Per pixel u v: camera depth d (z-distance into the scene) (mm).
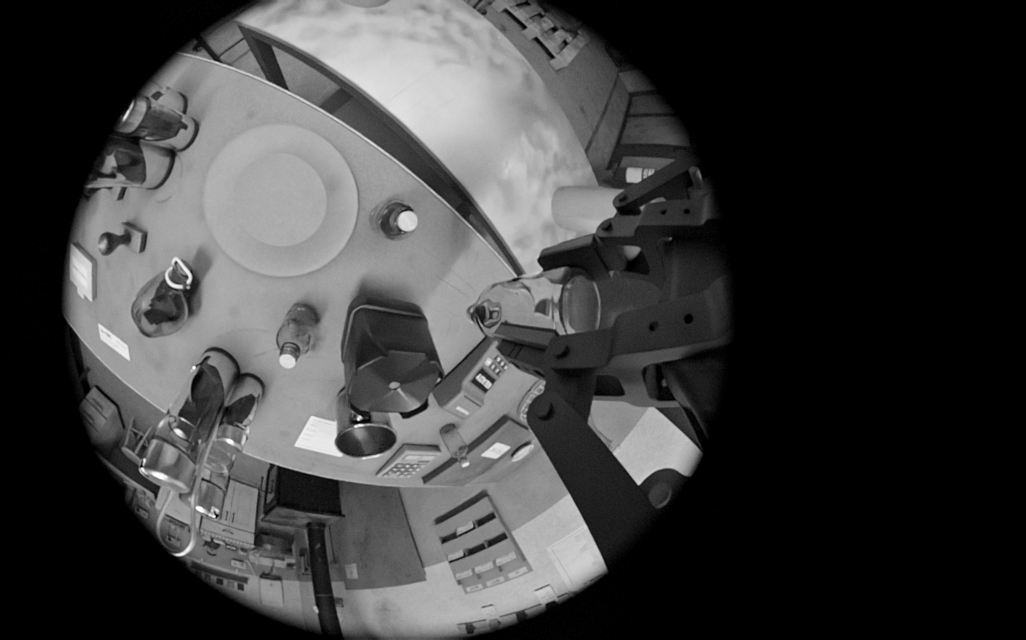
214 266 219
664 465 257
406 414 192
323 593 491
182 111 116
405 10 152
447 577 564
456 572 547
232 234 206
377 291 288
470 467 536
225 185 183
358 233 255
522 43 751
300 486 1039
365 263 271
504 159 305
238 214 204
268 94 156
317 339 292
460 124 269
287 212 220
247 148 172
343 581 863
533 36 664
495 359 347
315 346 295
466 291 322
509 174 318
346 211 229
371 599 628
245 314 253
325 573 636
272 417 326
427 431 435
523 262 392
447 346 352
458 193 351
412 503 1069
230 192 190
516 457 652
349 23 154
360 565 898
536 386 467
